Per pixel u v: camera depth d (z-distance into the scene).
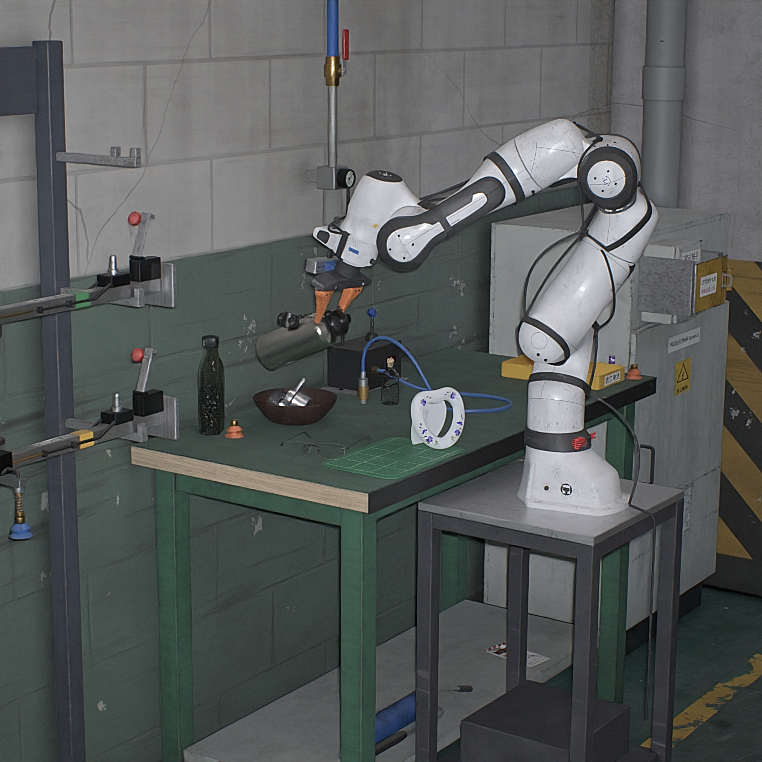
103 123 3.310
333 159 3.798
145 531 3.567
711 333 4.736
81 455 3.378
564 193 4.889
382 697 3.847
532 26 4.620
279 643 4.015
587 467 3.278
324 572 4.132
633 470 4.428
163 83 3.437
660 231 4.417
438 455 3.373
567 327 3.190
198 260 3.597
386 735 3.602
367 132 4.046
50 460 3.264
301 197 3.865
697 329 4.651
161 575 3.507
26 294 3.200
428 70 4.227
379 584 4.343
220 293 3.671
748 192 4.867
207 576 3.758
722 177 4.904
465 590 4.476
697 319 4.644
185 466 3.375
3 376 3.178
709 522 4.899
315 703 3.812
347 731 3.299
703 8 4.847
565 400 3.278
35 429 3.264
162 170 3.468
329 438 3.508
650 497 3.367
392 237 3.178
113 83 3.319
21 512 2.866
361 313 4.121
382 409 3.756
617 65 5.027
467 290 4.515
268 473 3.259
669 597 3.444
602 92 5.003
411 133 4.201
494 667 4.023
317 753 3.560
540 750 3.337
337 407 3.771
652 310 4.336
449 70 4.306
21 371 3.214
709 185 4.930
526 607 3.678
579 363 3.314
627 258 3.186
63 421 3.238
